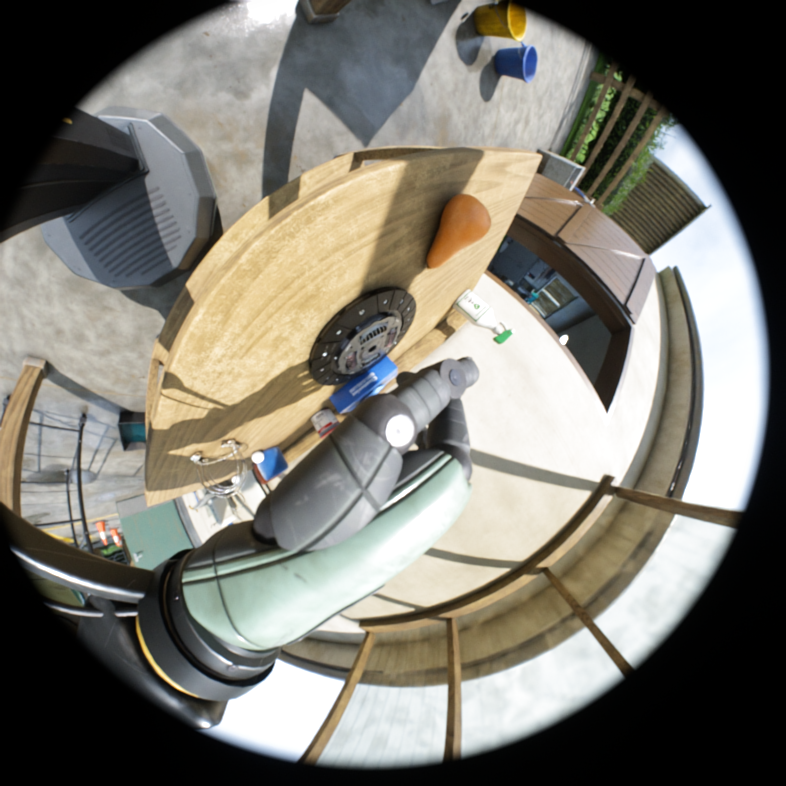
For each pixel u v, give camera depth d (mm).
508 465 450
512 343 544
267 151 188
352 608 376
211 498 577
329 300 162
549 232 514
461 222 107
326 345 208
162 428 95
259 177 261
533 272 1963
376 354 354
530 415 466
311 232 87
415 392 55
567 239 438
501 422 500
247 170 213
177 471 160
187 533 879
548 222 496
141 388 411
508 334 406
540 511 338
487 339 579
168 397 87
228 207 287
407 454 50
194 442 158
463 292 461
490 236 229
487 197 122
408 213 112
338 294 163
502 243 1080
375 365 446
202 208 170
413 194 93
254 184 274
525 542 310
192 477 220
